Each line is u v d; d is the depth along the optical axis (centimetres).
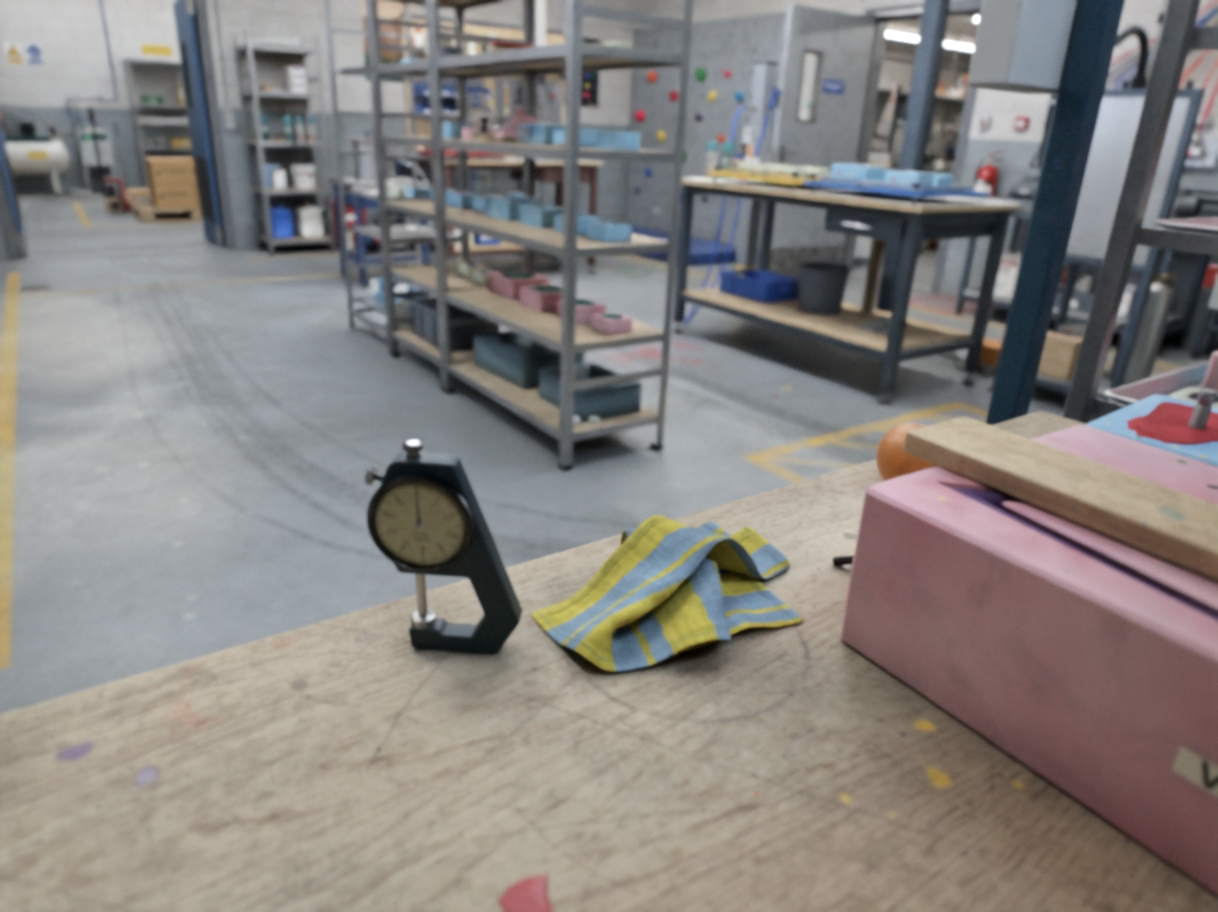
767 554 47.9
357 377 378.8
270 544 227.9
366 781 31.0
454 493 35.2
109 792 29.9
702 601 40.6
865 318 425.2
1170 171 317.8
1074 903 27.0
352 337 447.9
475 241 626.6
